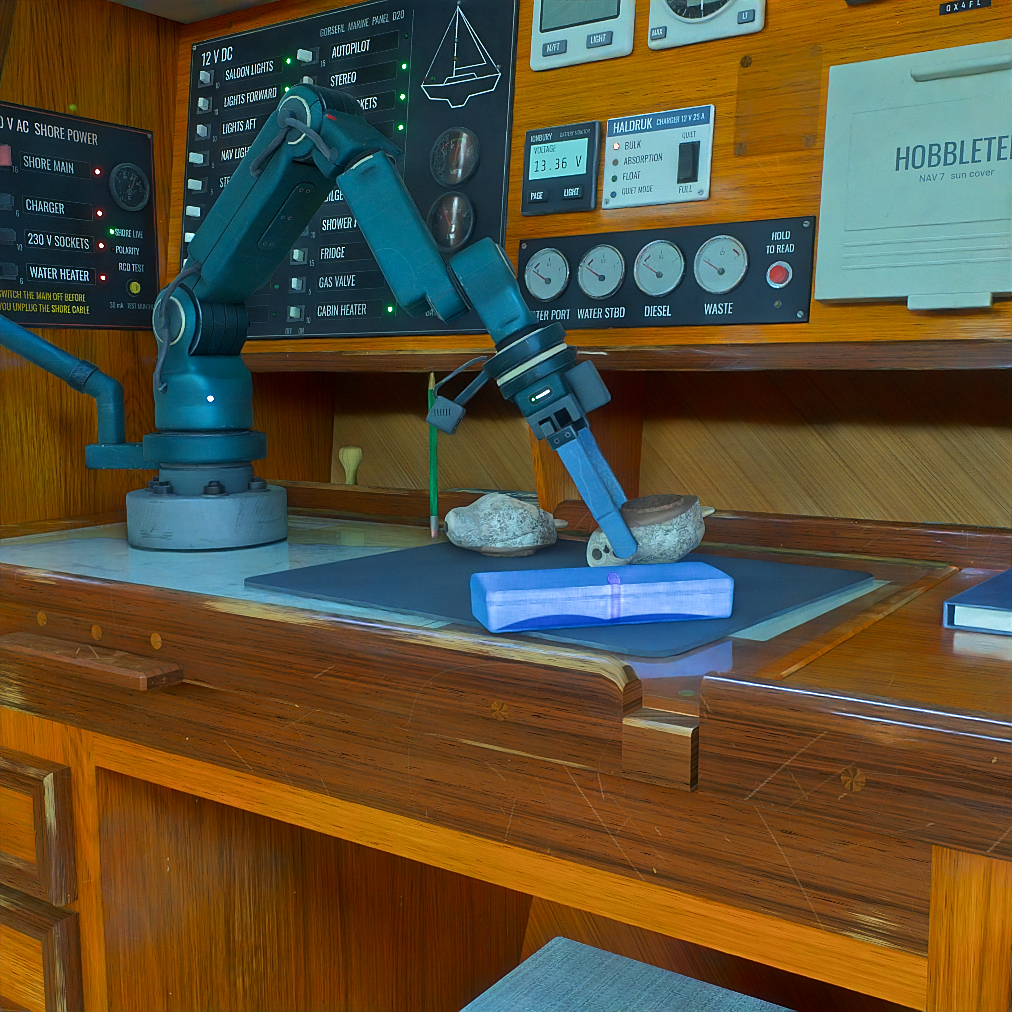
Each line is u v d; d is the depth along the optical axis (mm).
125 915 842
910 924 494
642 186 1030
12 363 1240
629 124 1038
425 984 1153
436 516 1100
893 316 911
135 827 844
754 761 505
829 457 1252
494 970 1256
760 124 975
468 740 594
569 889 593
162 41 1373
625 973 978
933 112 866
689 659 647
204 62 1360
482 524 950
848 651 663
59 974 832
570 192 1064
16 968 873
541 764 594
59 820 822
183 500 1029
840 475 1245
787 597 790
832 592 810
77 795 827
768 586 830
